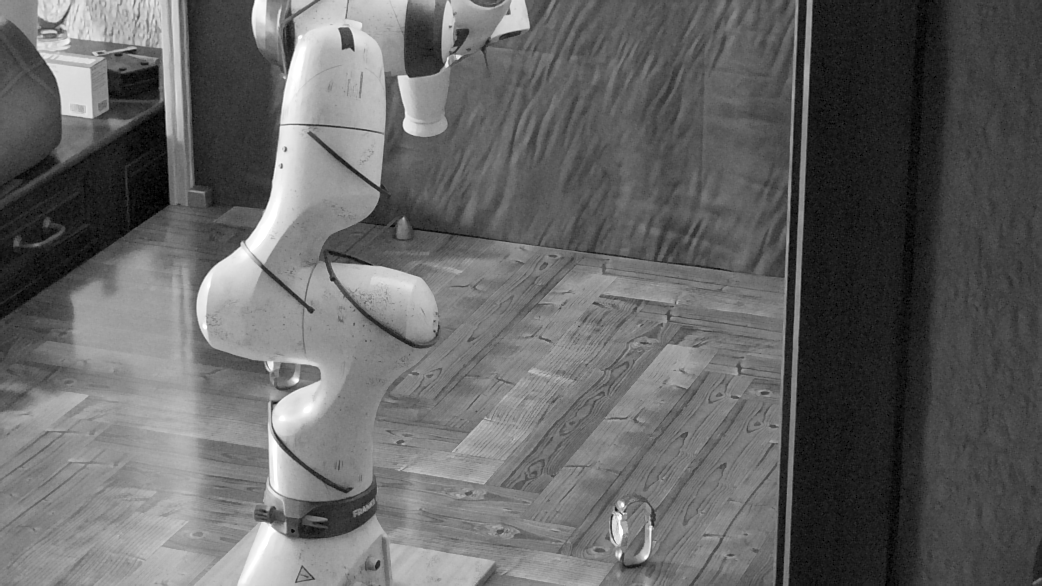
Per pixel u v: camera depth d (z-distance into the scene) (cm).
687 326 385.3
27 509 331.1
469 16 340.1
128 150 437.5
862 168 156.3
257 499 333.8
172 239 416.4
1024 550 162.2
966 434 161.0
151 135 444.2
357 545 300.5
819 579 166.1
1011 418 159.7
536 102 406.8
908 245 157.1
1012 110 153.5
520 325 385.4
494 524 327.8
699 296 395.8
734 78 395.0
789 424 164.6
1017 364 158.5
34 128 404.4
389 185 420.3
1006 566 163.0
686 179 403.2
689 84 398.0
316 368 371.0
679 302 393.6
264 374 369.1
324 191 291.4
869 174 156.3
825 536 165.0
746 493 335.9
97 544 322.6
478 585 312.0
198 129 428.3
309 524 297.4
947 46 153.6
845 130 155.9
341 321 290.5
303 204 291.7
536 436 351.0
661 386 365.9
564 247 413.2
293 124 294.5
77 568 317.0
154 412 357.5
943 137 155.4
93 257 409.3
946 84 154.3
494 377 368.5
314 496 298.3
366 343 290.7
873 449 161.9
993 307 157.8
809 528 165.1
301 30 299.5
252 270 292.7
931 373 160.5
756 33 391.3
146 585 313.2
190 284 399.3
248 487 336.9
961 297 158.3
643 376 369.0
